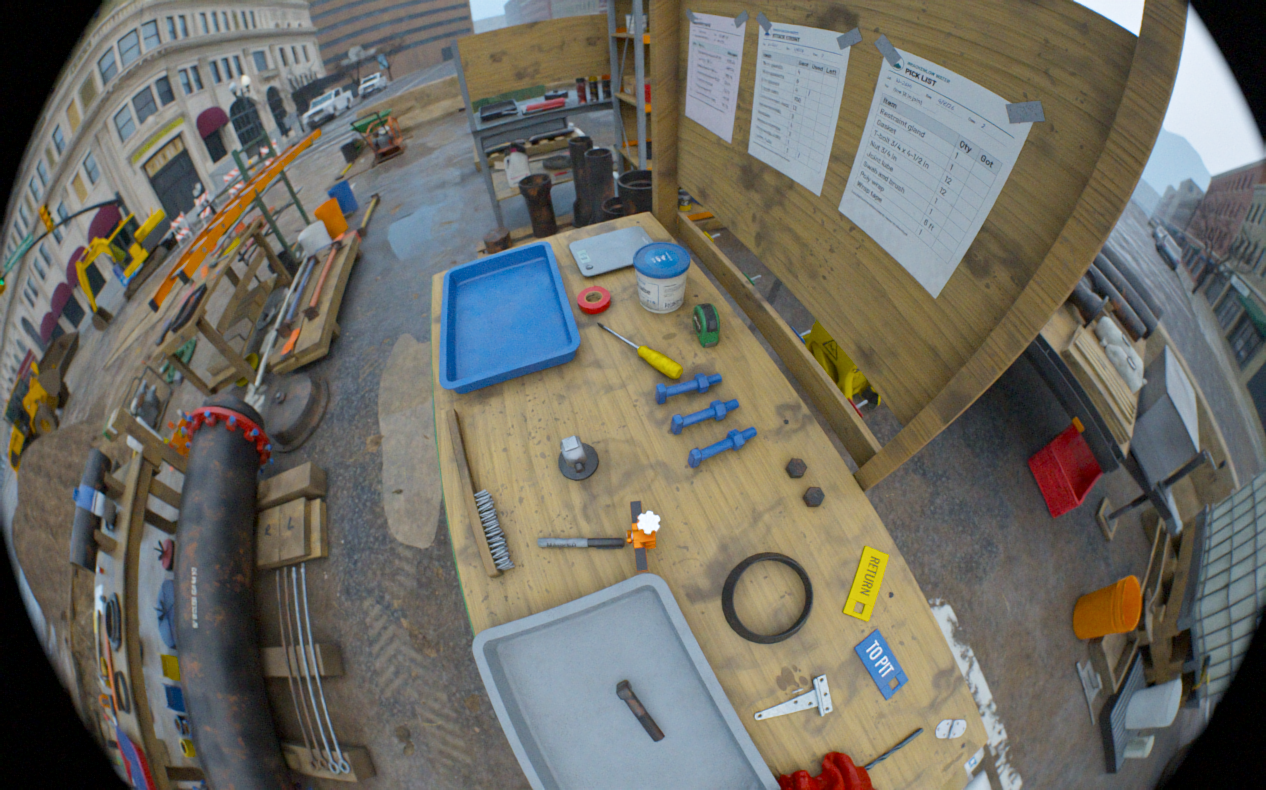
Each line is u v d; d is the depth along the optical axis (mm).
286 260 2449
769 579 509
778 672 421
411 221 2924
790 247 670
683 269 752
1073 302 1013
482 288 915
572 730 373
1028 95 165
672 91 783
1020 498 1276
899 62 286
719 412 655
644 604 492
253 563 1120
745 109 606
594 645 455
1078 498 1054
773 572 516
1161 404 560
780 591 497
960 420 1582
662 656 444
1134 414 649
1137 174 79
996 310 318
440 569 1254
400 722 841
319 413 1670
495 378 720
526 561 534
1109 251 1060
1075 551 1013
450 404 711
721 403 659
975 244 317
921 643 408
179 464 899
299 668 785
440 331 766
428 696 935
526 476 622
